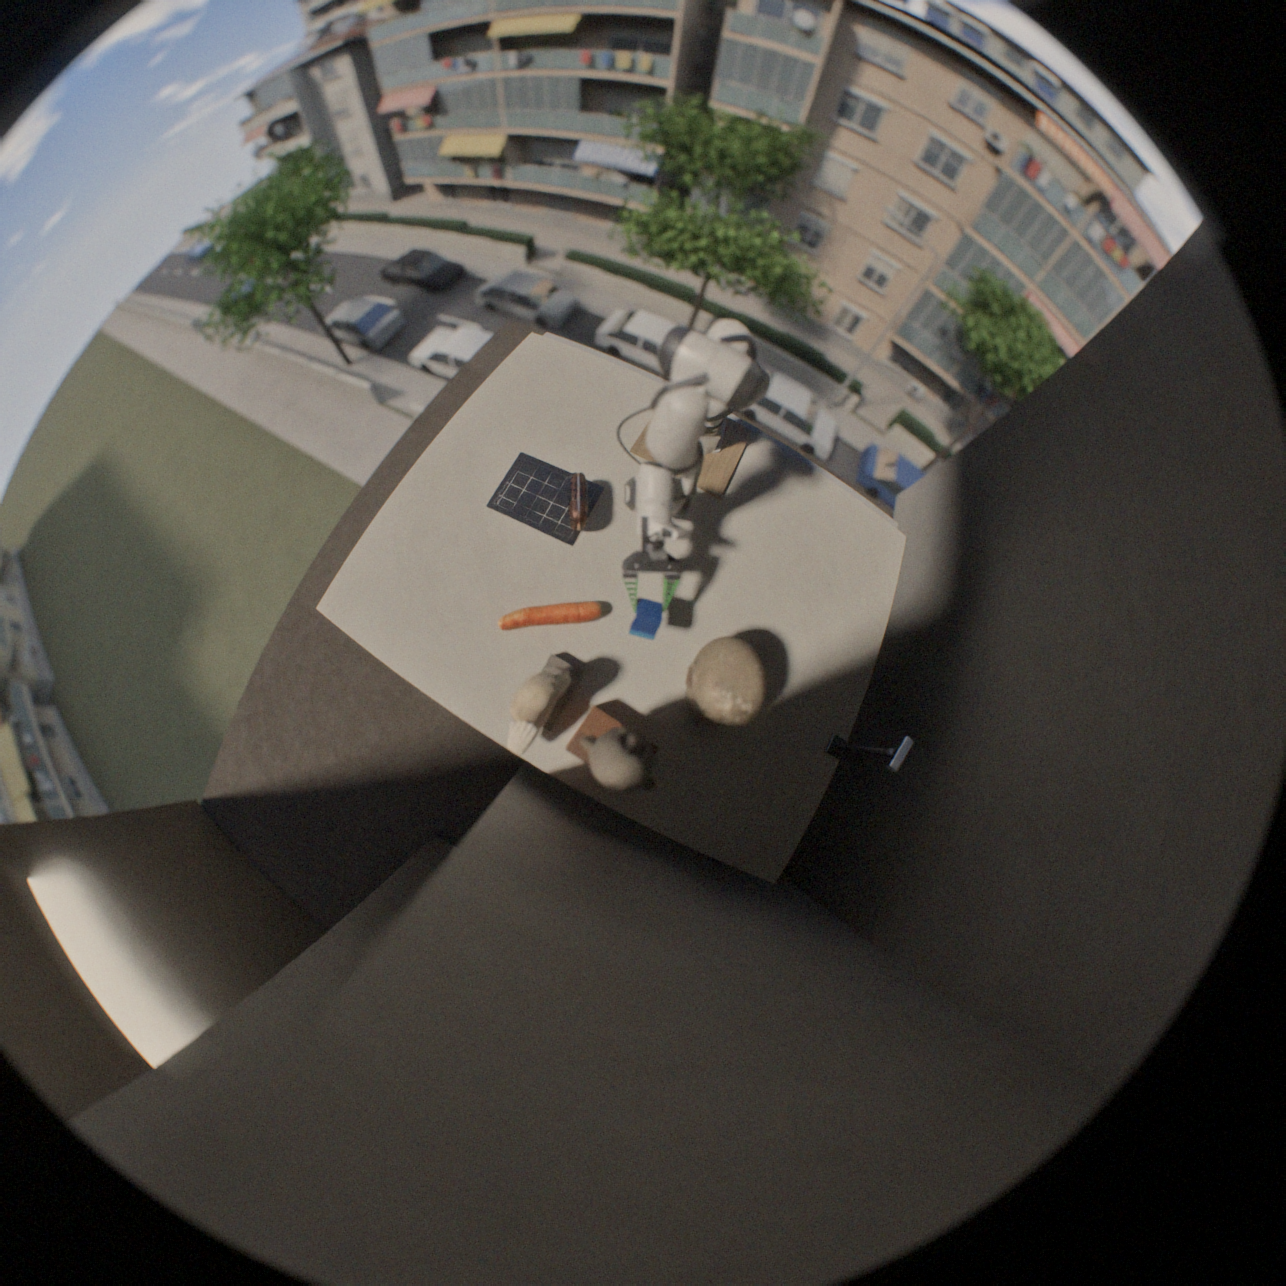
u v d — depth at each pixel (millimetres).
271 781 1632
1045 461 809
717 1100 169
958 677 1048
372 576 1160
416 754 1698
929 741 1057
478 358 2243
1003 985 270
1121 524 430
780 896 1047
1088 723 435
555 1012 265
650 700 1078
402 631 1120
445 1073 146
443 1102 118
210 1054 181
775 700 1074
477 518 1204
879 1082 162
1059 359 4879
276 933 1182
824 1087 175
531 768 1337
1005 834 556
